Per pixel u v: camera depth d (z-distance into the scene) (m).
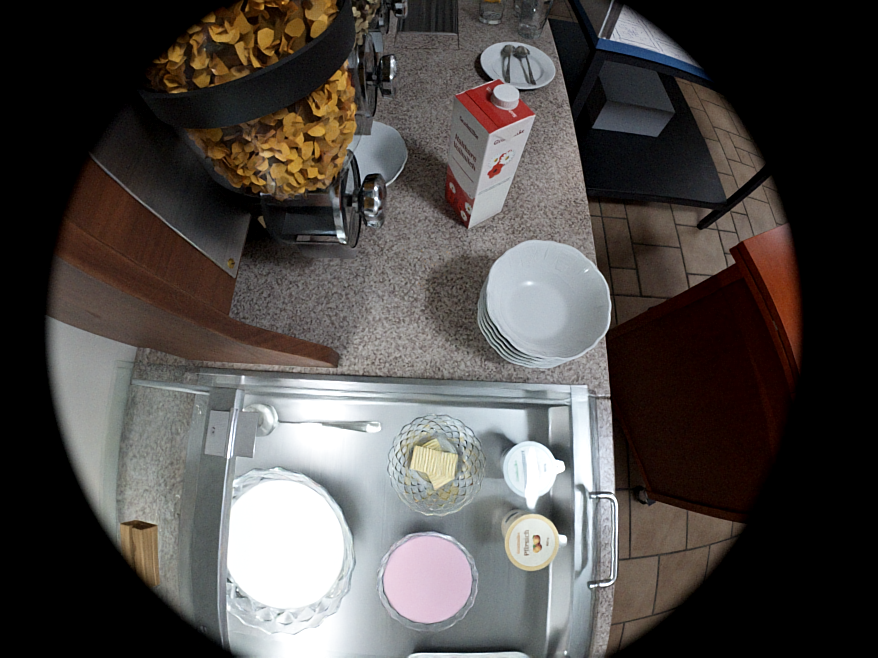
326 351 0.425
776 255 0.532
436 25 0.723
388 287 0.508
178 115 0.149
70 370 0.294
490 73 0.616
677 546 1.172
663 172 1.386
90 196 0.154
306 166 0.216
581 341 0.384
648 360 0.964
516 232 0.535
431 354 0.480
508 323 0.413
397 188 0.557
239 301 0.502
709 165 1.410
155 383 0.305
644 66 0.801
